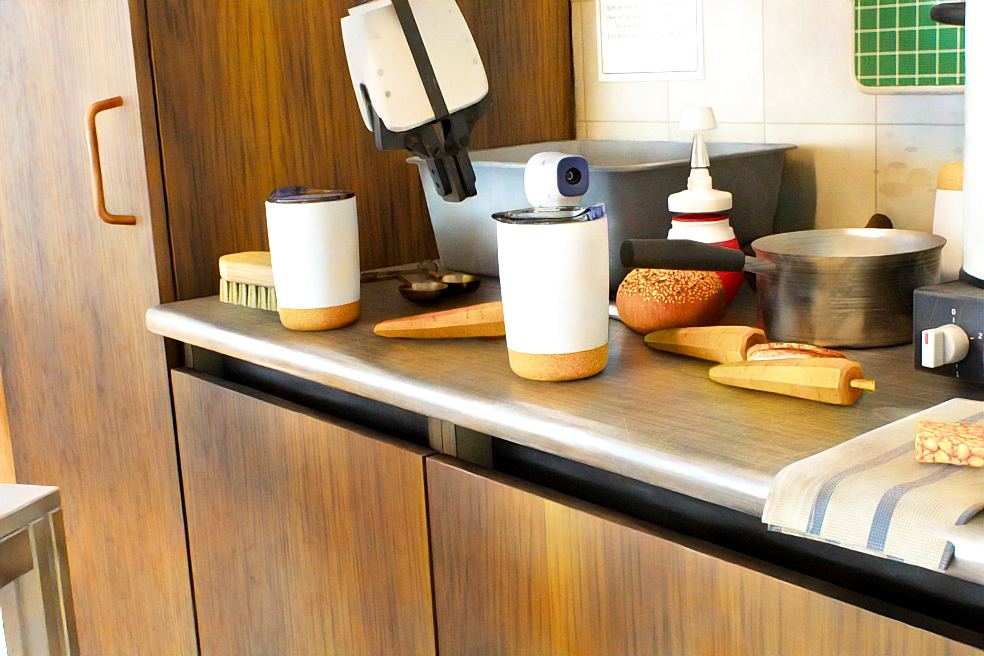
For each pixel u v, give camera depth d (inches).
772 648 32.17
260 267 53.69
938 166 53.23
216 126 57.53
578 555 37.46
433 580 43.89
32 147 66.01
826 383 35.35
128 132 56.66
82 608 71.81
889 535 27.80
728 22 60.44
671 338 42.34
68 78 60.87
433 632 44.20
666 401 37.20
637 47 65.06
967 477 29.25
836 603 30.36
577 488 40.44
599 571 36.84
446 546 42.70
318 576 49.91
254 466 52.59
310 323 49.14
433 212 60.92
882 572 31.91
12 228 70.38
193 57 56.51
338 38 60.57
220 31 57.09
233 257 55.97
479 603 41.76
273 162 59.39
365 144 62.13
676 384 38.98
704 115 48.41
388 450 44.49
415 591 44.65
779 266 42.79
